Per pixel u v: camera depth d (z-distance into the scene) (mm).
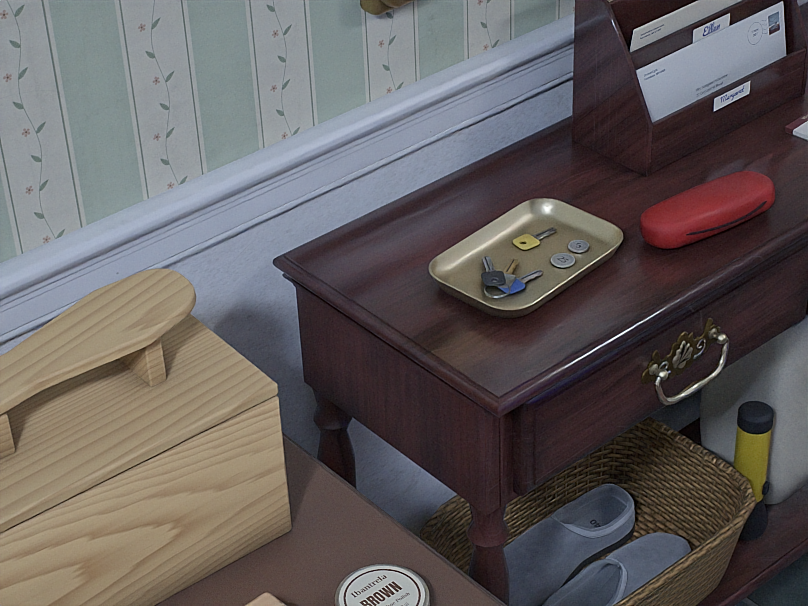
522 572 2108
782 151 1873
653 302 1648
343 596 1395
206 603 1421
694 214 1704
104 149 1563
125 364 1426
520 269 1697
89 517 1328
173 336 1456
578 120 1886
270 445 1424
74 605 1360
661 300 1650
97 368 1423
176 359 1429
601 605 2108
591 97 1853
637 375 1704
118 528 1353
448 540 2121
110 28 1510
